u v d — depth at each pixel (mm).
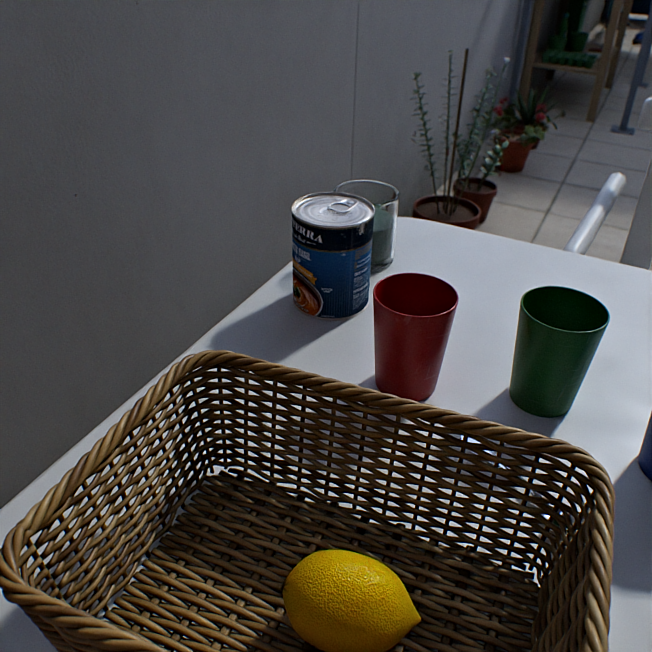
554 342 507
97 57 938
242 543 436
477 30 2759
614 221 2643
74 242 1002
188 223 1261
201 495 474
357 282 667
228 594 411
